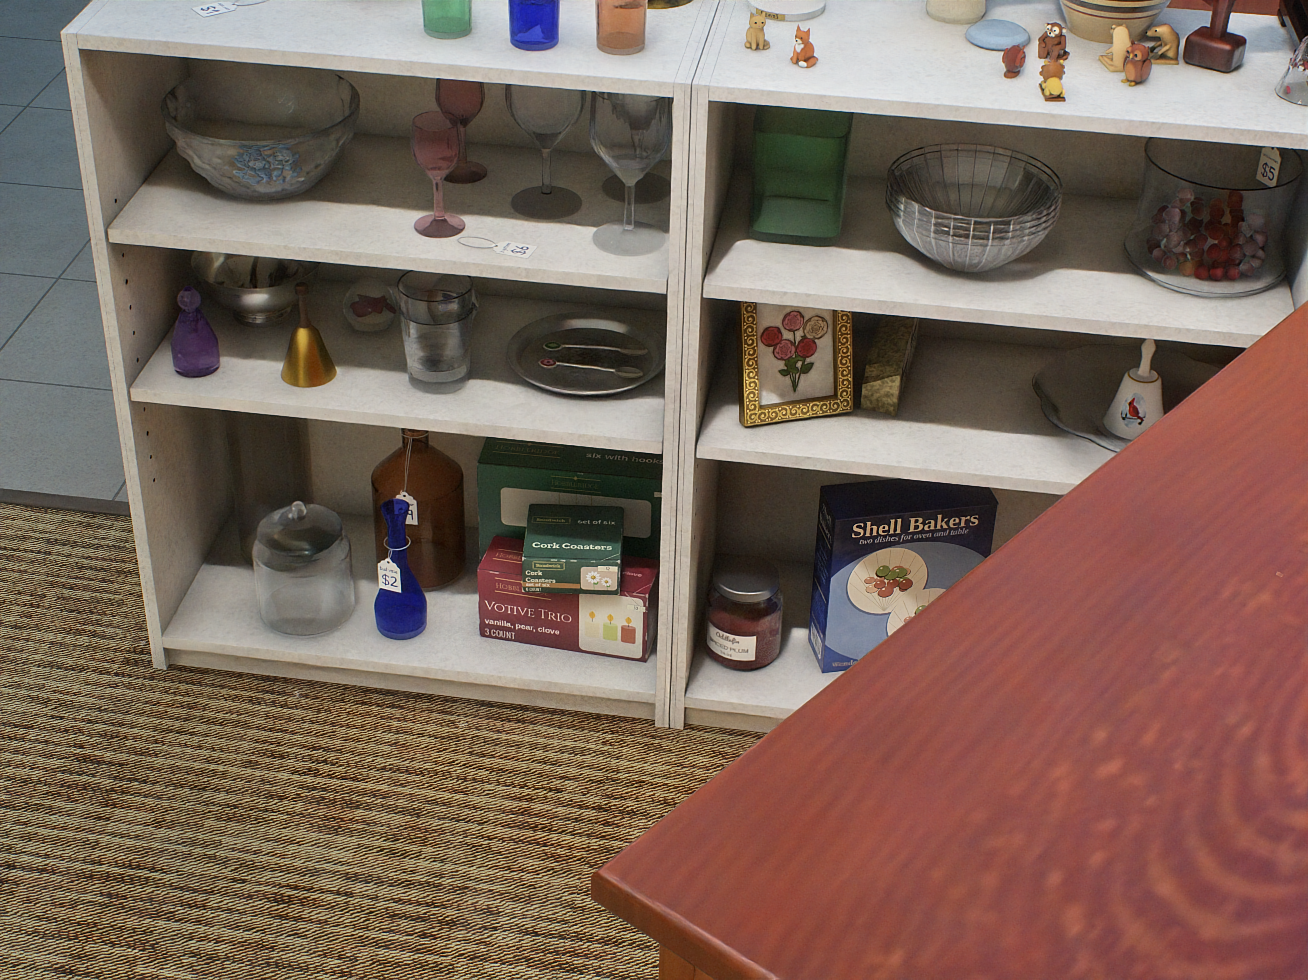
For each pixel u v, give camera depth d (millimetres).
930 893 969
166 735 2399
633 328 2388
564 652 2462
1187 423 1314
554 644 2463
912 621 1139
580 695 2437
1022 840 999
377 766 2363
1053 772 1040
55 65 3977
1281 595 1167
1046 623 1140
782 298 2095
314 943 2139
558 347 2357
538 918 2175
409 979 2102
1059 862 988
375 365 2329
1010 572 1179
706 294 2105
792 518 2588
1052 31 2026
